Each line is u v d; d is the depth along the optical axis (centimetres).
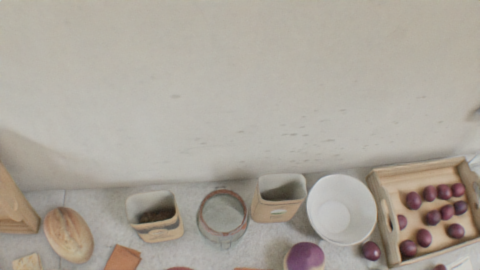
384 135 67.4
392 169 75.6
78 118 50.0
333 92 52.0
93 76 42.3
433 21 38.7
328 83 49.8
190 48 40.6
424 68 48.1
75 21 33.6
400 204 75.6
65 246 59.8
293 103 53.7
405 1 35.7
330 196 75.0
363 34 40.9
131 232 69.7
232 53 42.2
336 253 69.6
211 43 40.2
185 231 70.8
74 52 37.8
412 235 71.4
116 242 68.2
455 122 66.2
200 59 42.5
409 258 68.3
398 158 79.9
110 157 62.4
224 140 61.7
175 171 70.9
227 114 54.4
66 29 34.3
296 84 49.4
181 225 65.8
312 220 70.5
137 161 65.1
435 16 37.9
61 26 33.8
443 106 59.3
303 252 61.3
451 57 45.8
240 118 55.9
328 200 75.0
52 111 47.3
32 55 36.6
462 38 41.7
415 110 59.6
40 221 68.8
